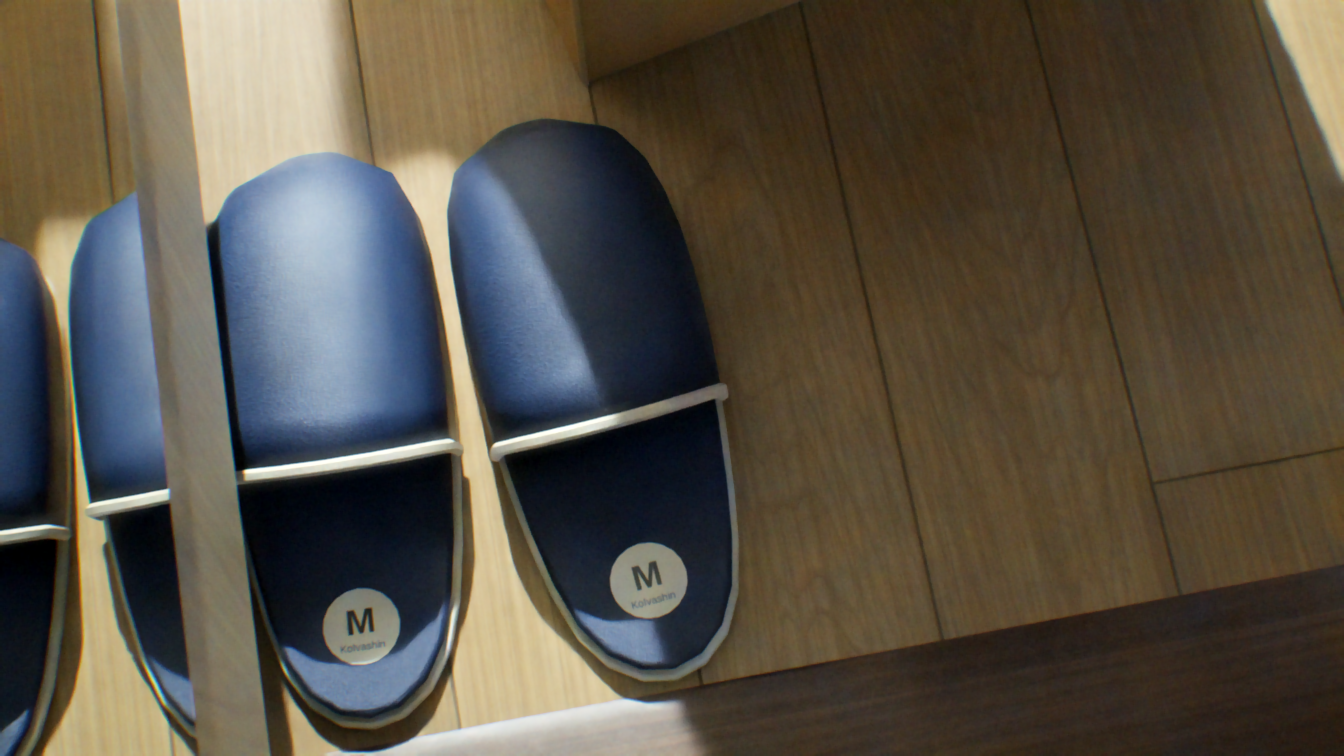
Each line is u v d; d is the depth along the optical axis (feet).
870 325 3.381
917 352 3.365
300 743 3.199
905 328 3.378
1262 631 3.204
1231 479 3.290
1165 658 3.195
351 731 3.202
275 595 3.225
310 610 3.217
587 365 3.144
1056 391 3.340
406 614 3.212
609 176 3.288
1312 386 3.332
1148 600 3.235
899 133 3.481
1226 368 3.345
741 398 3.349
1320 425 3.313
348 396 3.141
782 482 3.305
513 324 3.194
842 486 3.301
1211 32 3.524
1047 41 3.526
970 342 3.368
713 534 3.238
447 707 3.210
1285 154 3.454
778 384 3.354
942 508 3.287
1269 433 3.311
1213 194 3.435
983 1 3.551
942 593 3.246
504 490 3.312
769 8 3.527
